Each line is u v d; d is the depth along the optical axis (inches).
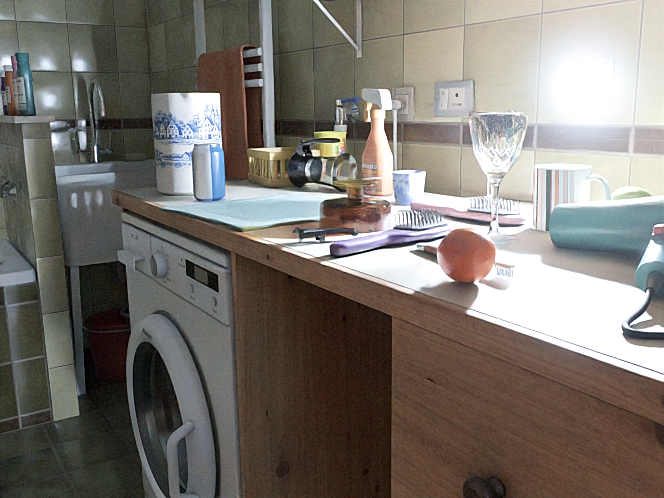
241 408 44.76
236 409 45.51
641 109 42.56
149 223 55.81
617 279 28.33
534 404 21.95
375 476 52.49
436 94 57.64
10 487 77.21
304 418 47.69
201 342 48.81
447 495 26.34
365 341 49.62
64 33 111.05
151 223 55.64
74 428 91.30
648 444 18.61
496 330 22.84
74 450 85.39
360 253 34.06
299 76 77.00
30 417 91.59
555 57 47.49
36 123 85.77
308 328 46.58
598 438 19.99
